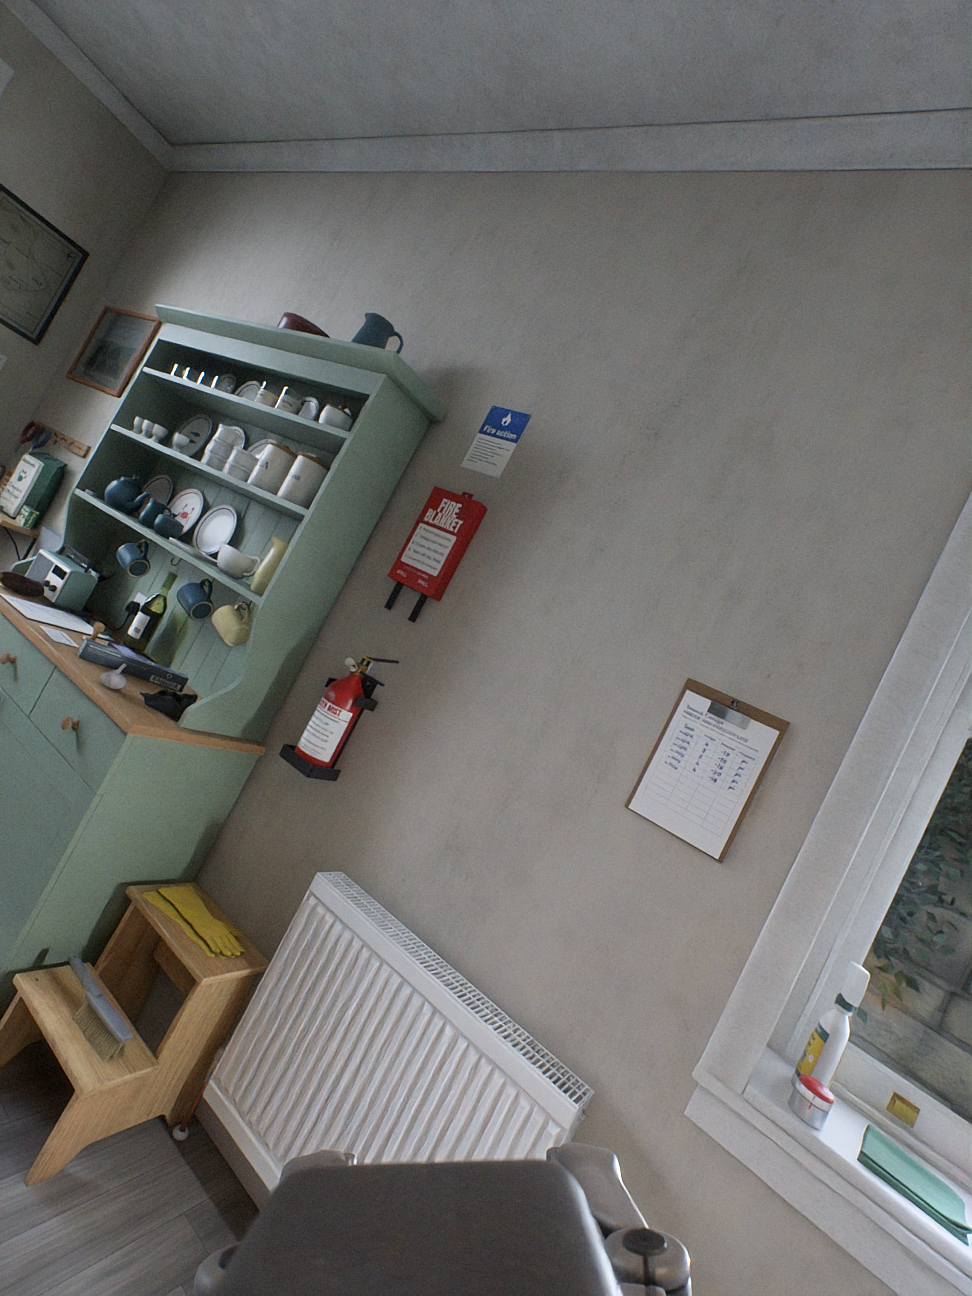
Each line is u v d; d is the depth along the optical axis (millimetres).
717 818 1384
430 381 2159
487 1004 1444
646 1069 1323
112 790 1657
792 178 1758
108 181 3322
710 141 1866
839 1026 1289
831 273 1630
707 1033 1293
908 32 1430
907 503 1402
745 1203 1195
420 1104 1382
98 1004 1539
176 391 2585
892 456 1443
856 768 1289
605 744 1551
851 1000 1296
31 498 2981
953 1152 1300
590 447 1805
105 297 3432
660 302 1837
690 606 1553
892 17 1419
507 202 2239
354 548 2023
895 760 1269
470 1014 1380
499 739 1679
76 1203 1409
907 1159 1215
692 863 1393
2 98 2929
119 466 2589
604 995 1397
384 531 2061
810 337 1607
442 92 2199
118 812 1693
